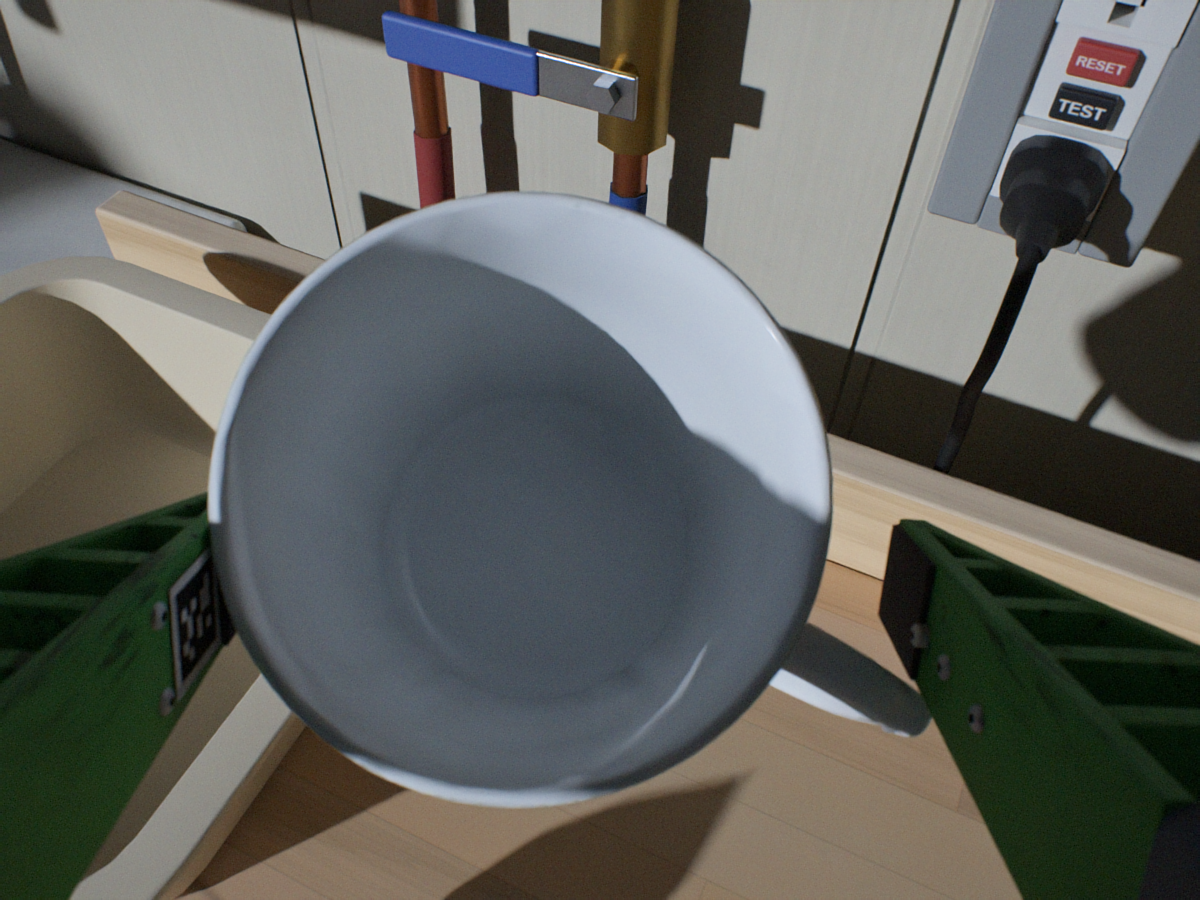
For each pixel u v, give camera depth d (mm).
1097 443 462
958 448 370
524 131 481
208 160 600
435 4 419
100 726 104
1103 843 92
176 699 125
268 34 509
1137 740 97
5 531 404
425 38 393
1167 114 306
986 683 119
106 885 255
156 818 266
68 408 434
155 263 479
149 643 116
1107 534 359
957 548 144
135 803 333
